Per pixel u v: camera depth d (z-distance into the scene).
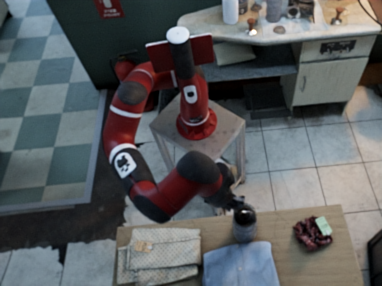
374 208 2.230
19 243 2.198
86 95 2.866
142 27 2.406
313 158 2.453
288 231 1.301
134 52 2.365
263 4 2.045
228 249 1.255
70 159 2.524
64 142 2.610
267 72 2.139
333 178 2.359
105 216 2.269
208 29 1.940
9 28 3.392
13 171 2.486
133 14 2.311
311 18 1.957
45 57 3.142
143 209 0.830
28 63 3.106
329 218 1.323
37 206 2.325
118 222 2.249
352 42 1.985
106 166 2.481
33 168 2.493
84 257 2.125
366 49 2.047
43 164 2.509
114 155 1.033
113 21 2.343
